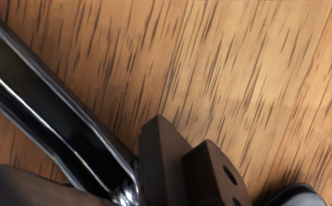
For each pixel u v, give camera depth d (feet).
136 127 0.494
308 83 0.533
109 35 0.447
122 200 0.429
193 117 0.509
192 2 0.457
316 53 0.520
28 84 0.424
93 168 0.467
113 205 0.281
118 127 0.488
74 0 0.426
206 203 0.327
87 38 0.443
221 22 0.474
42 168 0.483
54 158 0.428
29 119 0.433
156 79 0.479
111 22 0.443
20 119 0.413
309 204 0.557
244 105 0.521
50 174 0.488
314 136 0.566
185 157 0.420
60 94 0.411
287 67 0.517
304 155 0.573
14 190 0.191
